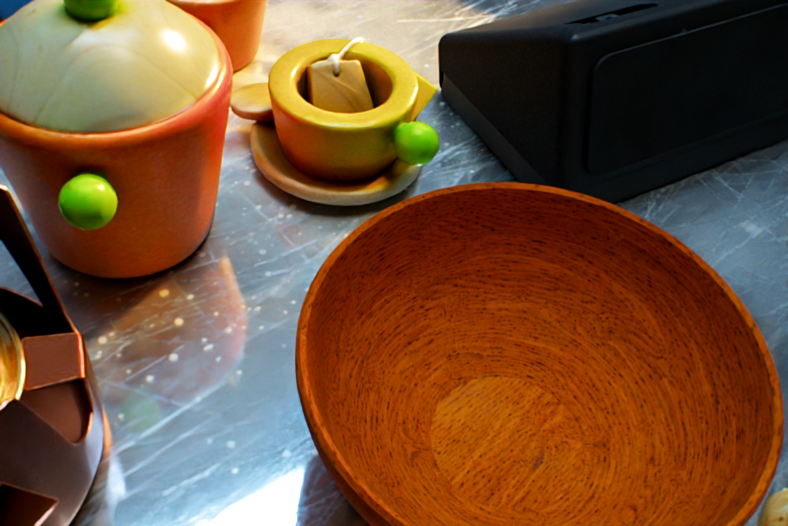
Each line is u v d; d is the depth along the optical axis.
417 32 0.396
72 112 0.229
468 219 0.257
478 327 0.265
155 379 0.260
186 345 0.269
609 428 0.250
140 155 0.235
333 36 0.387
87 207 0.225
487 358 0.264
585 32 0.286
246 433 0.251
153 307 0.277
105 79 0.230
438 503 0.228
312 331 0.216
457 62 0.345
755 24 0.323
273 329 0.277
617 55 0.294
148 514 0.232
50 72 0.229
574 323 0.264
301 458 0.247
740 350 0.229
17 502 0.228
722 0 0.311
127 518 0.230
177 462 0.243
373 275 0.246
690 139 0.335
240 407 0.256
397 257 0.251
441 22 0.403
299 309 0.283
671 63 0.309
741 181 0.350
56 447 0.202
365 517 0.190
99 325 0.271
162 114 0.236
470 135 0.351
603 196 0.326
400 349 0.253
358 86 0.318
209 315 0.278
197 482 0.239
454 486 0.237
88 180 0.227
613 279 0.259
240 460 0.245
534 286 0.266
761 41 0.329
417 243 0.253
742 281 0.312
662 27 0.301
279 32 0.385
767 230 0.332
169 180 0.250
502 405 0.256
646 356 0.254
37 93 0.229
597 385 0.258
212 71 0.251
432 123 0.354
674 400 0.244
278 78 0.306
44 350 0.221
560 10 0.349
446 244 0.258
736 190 0.346
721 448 0.223
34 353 0.220
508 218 0.259
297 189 0.307
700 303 0.242
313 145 0.300
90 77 0.229
